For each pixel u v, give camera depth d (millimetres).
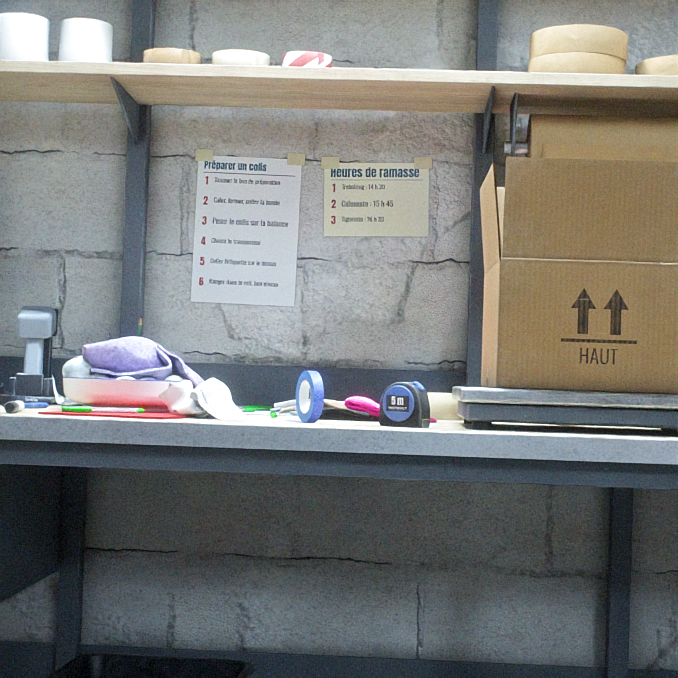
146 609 2780
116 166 2809
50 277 2809
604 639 2735
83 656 2444
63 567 2735
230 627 2771
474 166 2725
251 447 1975
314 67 2469
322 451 2021
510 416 2031
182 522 2782
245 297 2787
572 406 2031
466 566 2752
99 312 2802
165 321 2795
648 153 2503
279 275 2785
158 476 2787
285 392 2762
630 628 2733
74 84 2586
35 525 2545
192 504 2782
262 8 2805
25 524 2477
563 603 2741
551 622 2741
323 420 2229
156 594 2780
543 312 2048
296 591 2767
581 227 2044
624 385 2040
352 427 1973
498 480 2007
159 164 2805
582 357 2043
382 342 2773
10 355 2808
